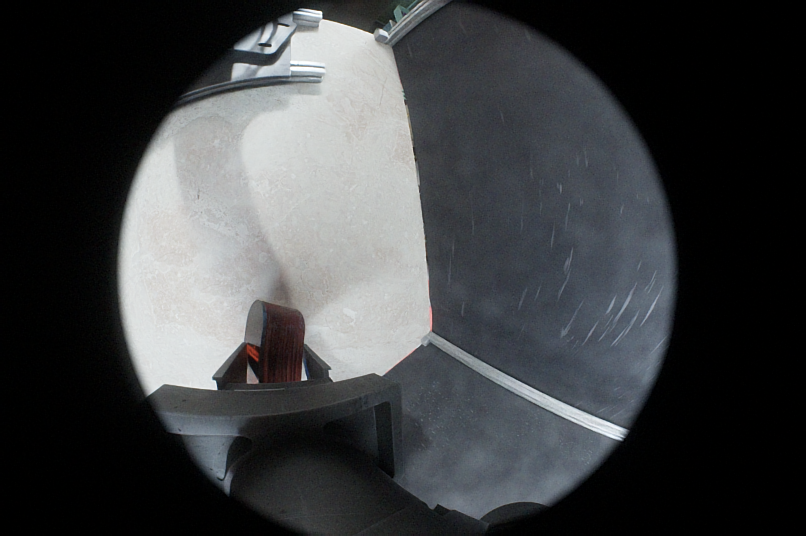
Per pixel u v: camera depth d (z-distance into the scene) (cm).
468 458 12.7
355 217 18.7
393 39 8.1
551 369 15.5
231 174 8.0
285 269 14.7
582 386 10.3
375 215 20.5
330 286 18.9
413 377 30.1
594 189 6.3
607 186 5.0
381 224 21.6
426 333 38.8
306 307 17.3
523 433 12.9
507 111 9.1
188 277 6.9
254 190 10.2
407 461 14.2
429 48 7.9
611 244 6.4
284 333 9.3
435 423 20.1
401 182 21.6
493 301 22.0
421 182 23.7
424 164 21.6
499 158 13.2
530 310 17.2
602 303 8.3
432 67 10.2
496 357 25.3
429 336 37.8
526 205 13.2
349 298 21.3
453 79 10.2
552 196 10.4
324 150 13.4
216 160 6.3
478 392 23.7
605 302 7.9
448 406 22.6
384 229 22.1
